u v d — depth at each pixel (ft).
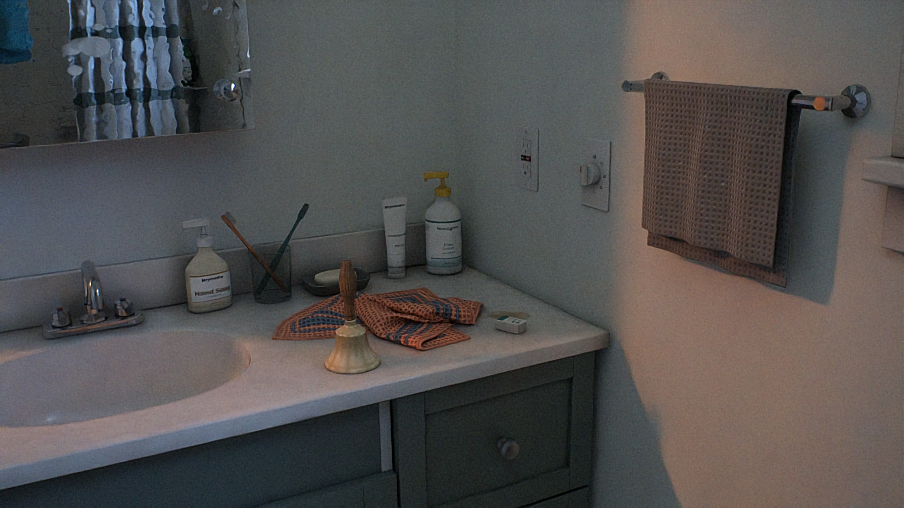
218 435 3.503
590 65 4.349
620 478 4.612
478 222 5.617
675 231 3.675
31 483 3.311
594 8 4.255
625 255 4.316
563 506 4.705
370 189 5.507
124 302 4.570
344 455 4.000
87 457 3.253
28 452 3.220
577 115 4.507
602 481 4.767
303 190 5.283
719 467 3.913
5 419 4.122
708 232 3.468
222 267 4.834
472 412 4.270
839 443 3.291
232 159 5.019
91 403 4.454
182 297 4.986
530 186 4.977
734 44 3.488
